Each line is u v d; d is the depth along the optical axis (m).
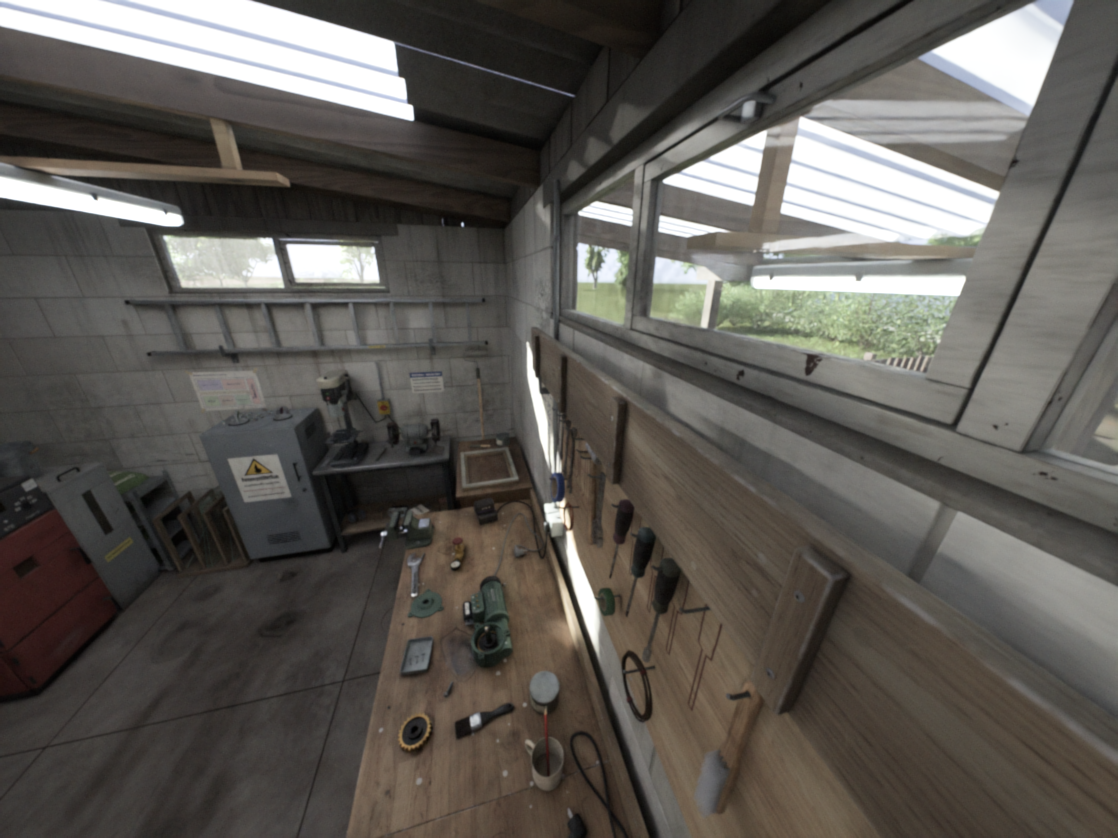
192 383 2.546
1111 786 0.131
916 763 0.196
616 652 0.929
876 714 0.215
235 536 2.611
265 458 2.436
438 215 2.583
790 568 0.251
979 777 0.169
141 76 1.059
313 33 0.898
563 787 0.913
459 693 1.121
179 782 1.539
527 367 2.180
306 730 1.735
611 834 0.834
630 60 0.649
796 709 0.274
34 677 1.795
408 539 1.746
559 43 0.792
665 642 0.655
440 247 2.638
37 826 1.393
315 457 2.692
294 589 2.527
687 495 0.399
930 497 0.266
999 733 0.161
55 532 1.951
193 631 2.208
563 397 0.888
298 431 2.469
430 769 0.943
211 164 1.870
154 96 1.081
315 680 1.955
